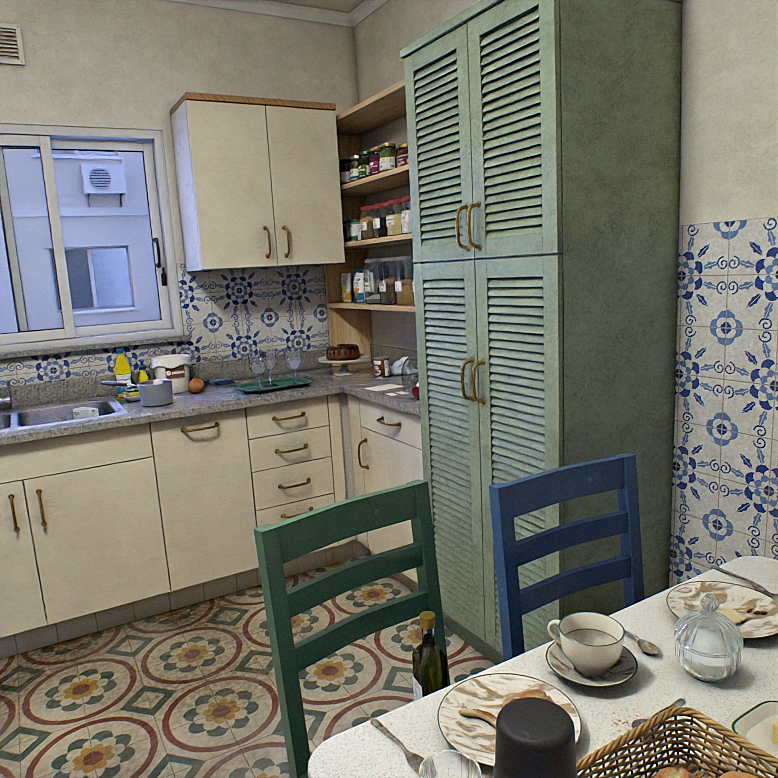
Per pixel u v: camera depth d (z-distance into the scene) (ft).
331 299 11.573
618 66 5.631
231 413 9.059
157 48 9.679
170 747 6.480
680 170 6.214
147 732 6.715
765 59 5.372
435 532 8.022
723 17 5.627
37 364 9.442
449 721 3.041
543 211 5.634
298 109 9.796
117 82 9.472
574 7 5.300
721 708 3.090
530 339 6.023
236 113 9.344
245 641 8.347
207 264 9.427
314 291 11.481
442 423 7.540
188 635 8.554
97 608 8.486
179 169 9.803
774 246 5.539
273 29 10.507
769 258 5.591
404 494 4.598
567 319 5.714
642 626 3.835
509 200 6.060
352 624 4.380
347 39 11.163
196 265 9.674
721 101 5.759
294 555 4.104
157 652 8.189
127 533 8.558
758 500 5.982
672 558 6.918
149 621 8.957
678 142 6.147
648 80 5.839
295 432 9.585
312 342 11.591
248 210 9.622
